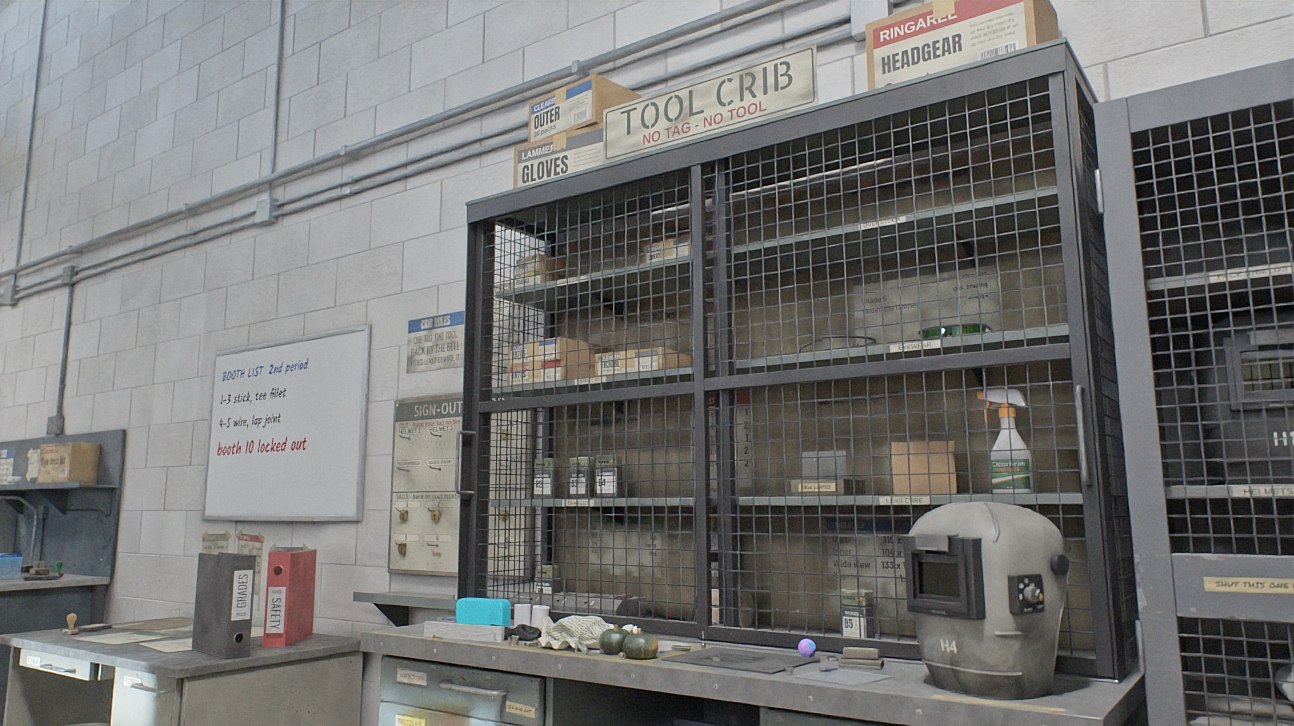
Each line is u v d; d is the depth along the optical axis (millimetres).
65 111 5526
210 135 4467
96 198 5116
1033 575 1474
